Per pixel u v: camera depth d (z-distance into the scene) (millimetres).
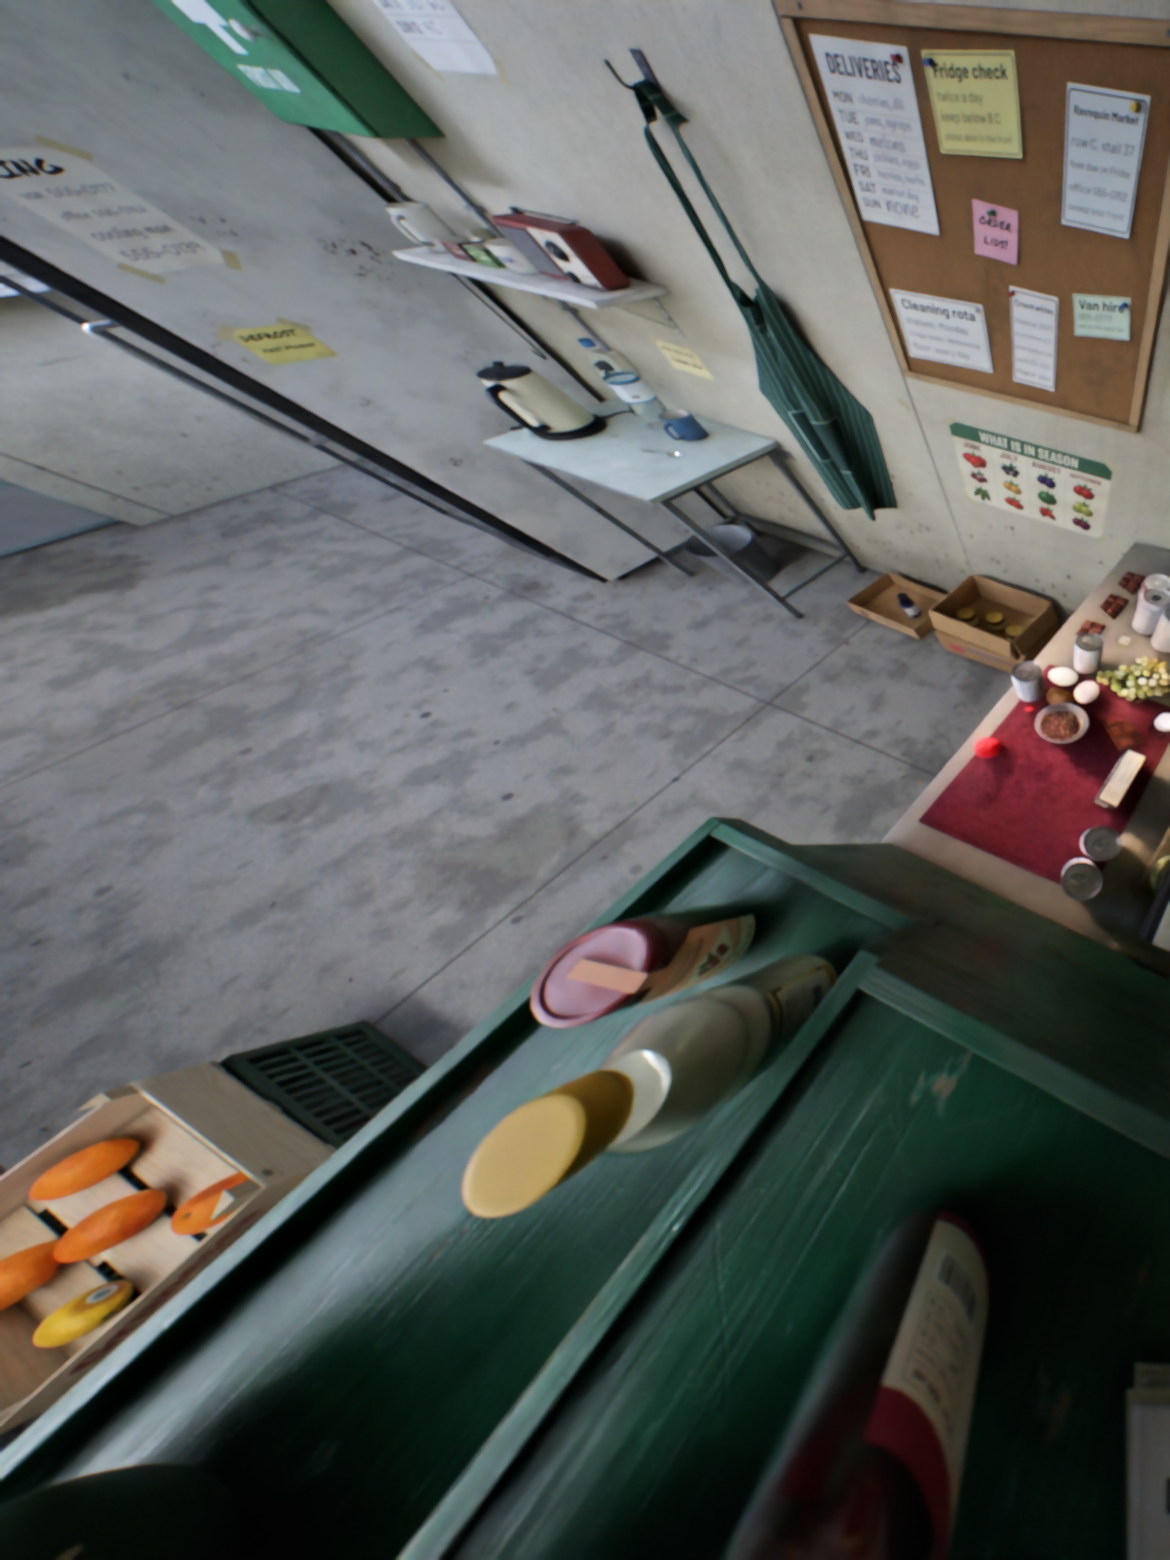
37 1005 1123
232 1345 270
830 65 609
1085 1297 224
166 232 981
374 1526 240
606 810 1476
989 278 775
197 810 1408
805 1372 207
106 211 927
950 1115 260
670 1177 319
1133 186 598
